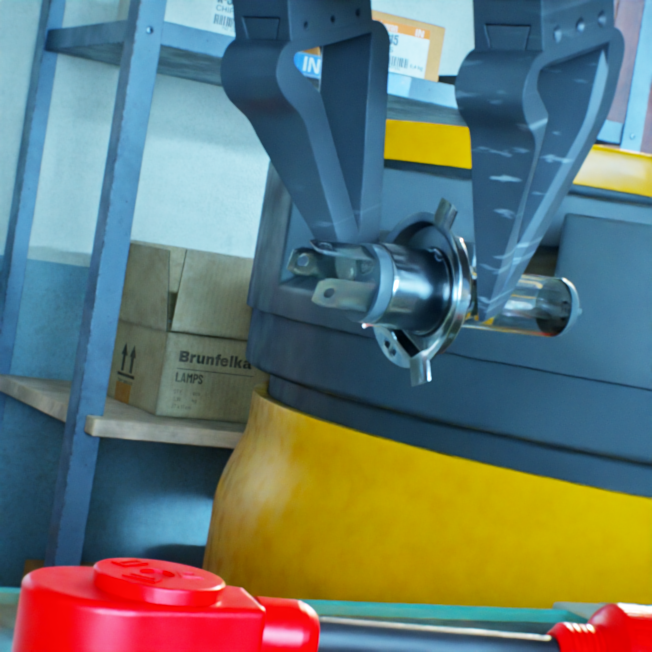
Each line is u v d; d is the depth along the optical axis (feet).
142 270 7.300
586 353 4.083
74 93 7.935
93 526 8.241
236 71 1.441
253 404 5.304
